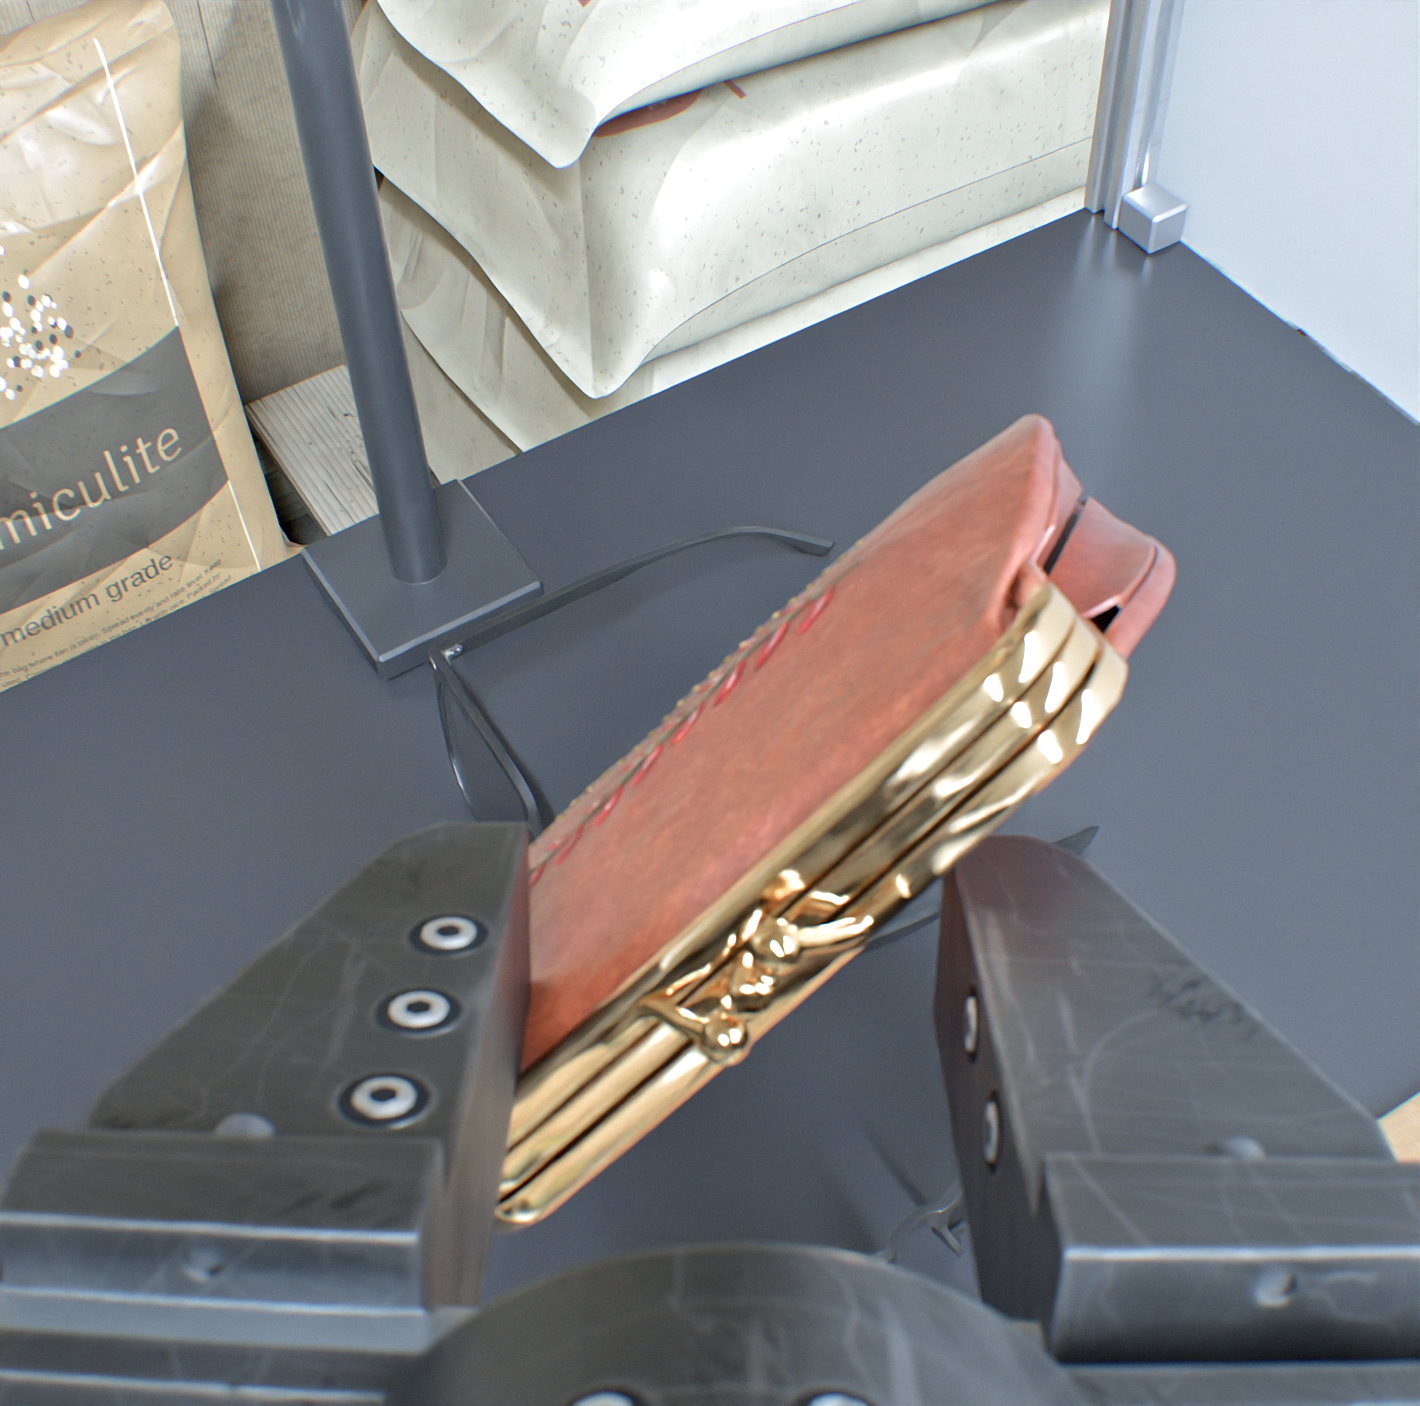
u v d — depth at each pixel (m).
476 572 0.613
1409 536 0.627
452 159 1.331
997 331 0.698
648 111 1.194
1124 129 0.699
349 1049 0.176
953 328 0.700
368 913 0.200
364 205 0.498
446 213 1.347
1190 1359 0.144
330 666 0.606
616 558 0.631
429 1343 0.140
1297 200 0.664
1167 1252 0.139
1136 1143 0.163
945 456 0.657
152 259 1.242
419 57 1.339
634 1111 0.209
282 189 1.599
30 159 1.174
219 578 1.389
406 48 1.353
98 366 1.241
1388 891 0.539
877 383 0.682
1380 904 0.536
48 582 1.295
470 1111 0.171
